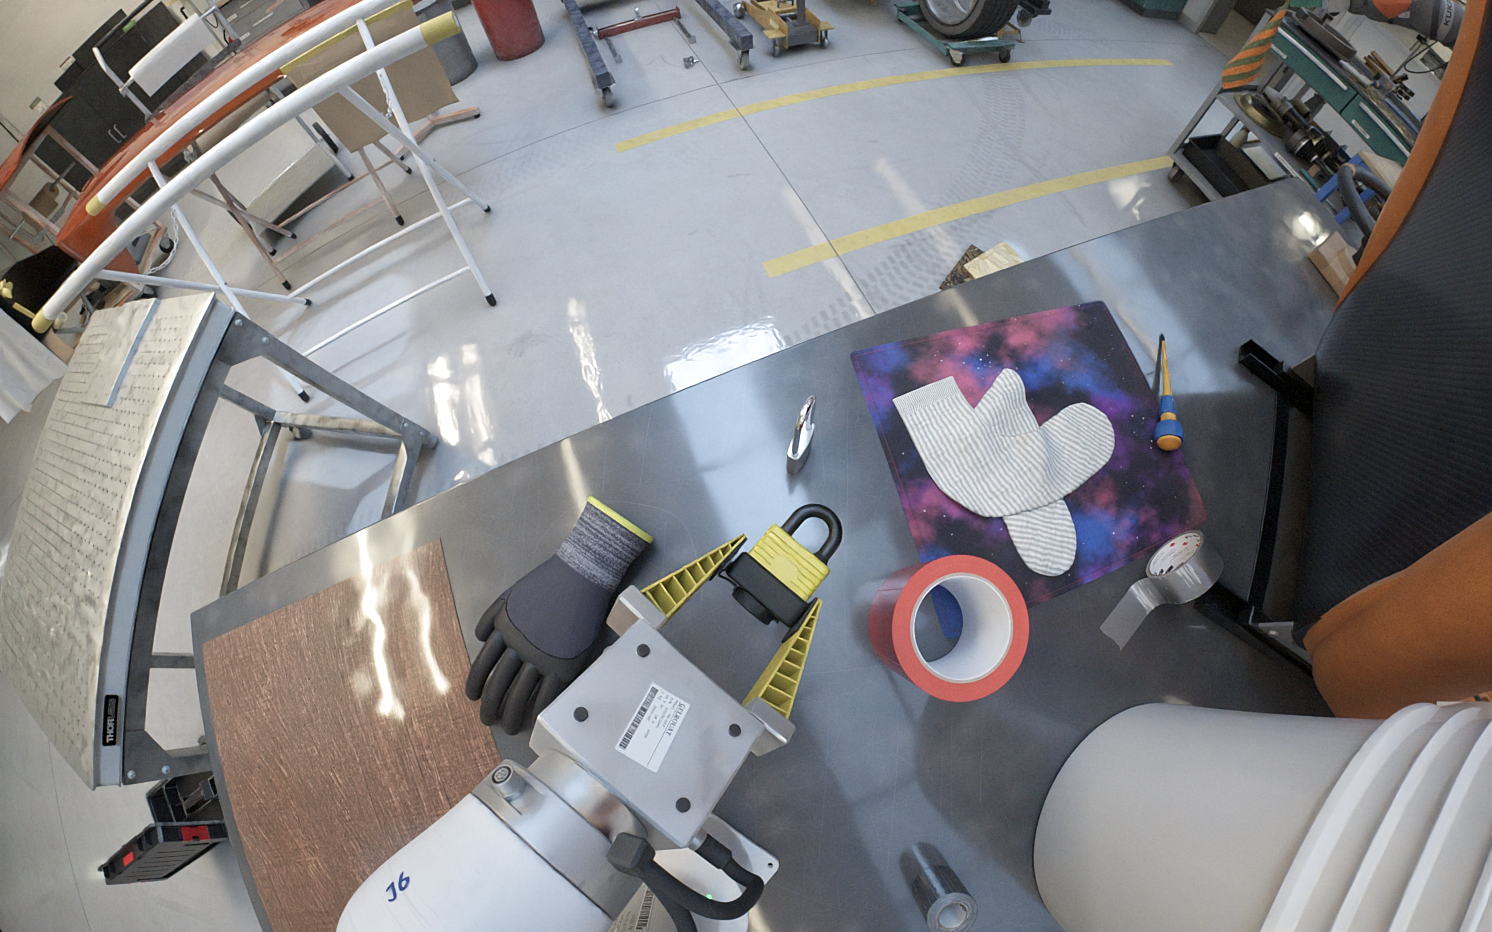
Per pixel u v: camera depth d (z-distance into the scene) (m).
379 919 0.083
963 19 1.858
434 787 0.346
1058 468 0.464
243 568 1.099
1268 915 0.110
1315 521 0.344
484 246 1.553
